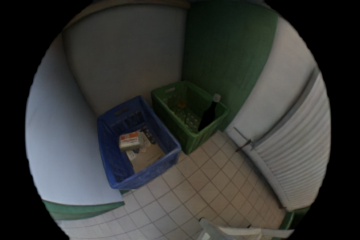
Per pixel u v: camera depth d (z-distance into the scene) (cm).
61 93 11.3
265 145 31.3
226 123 57.6
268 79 23.6
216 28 24.4
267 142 30.1
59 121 10.4
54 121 8.0
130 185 30.1
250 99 37.8
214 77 47.0
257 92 32.3
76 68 18.1
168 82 69.2
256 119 39.5
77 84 24.1
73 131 17.3
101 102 43.6
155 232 25.9
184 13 25.5
